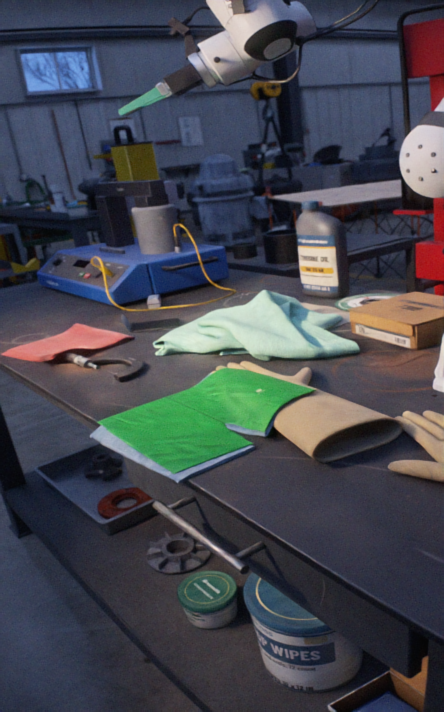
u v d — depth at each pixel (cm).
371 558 50.4
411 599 45.4
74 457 196.0
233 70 101.9
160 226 151.4
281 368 94.3
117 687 133.1
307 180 913.5
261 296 114.5
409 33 157.8
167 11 1045.8
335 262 127.8
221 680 111.7
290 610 102.0
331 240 125.9
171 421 78.6
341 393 82.9
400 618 44.3
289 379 82.5
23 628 154.4
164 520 164.1
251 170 1016.6
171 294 152.4
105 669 138.8
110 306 146.7
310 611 62.3
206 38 1100.8
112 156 213.5
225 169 649.0
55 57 964.2
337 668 103.9
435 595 45.5
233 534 70.1
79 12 963.2
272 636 102.0
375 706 97.2
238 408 78.2
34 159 975.8
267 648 105.4
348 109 1307.1
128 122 1044.1
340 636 100.6
